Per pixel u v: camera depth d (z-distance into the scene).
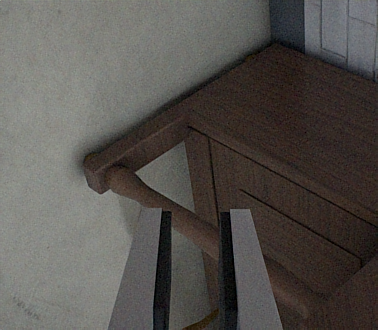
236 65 1.755
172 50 1.582
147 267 0.128
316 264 1.515
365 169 1.379
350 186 1.349
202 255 1.892
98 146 1.555
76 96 1.453
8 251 1.508
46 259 1.595
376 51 1.581
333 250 1.442
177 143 1.601
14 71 1.326
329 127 1.487
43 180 1.489
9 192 1.441
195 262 2.002
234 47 1.721
